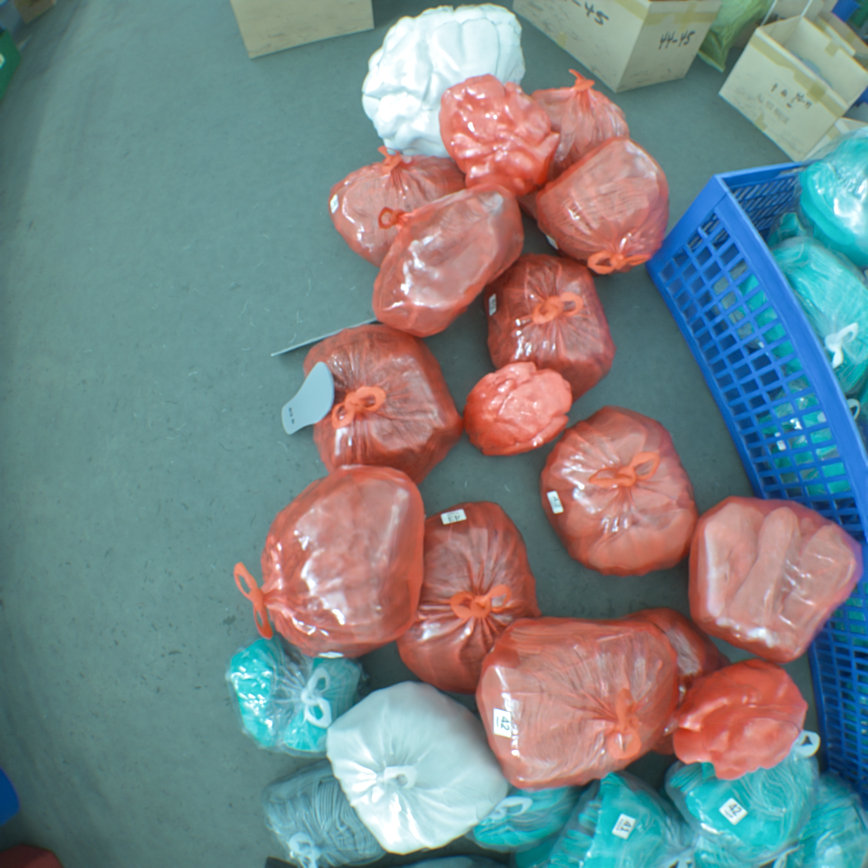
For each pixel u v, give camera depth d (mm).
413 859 669
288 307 988
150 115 1171
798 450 731
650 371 975
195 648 784
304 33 1215
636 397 958
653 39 1030
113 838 600
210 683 766
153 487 870
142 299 986
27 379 920
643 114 1207
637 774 734
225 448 900
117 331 962
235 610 813
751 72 1103
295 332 972
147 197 1073
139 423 905
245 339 965
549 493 801
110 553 824
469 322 990
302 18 1155
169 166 1103
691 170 1151
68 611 777
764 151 1209
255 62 1235
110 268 1010
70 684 726
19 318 967
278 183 1083
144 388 927
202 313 979
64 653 747
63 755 661
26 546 808
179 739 721
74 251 1025
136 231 1041
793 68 962
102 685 737
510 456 916
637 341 993
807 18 1167
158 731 721
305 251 1028
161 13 1386
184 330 967
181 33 1317
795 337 664
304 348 963
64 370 931
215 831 656
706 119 1227
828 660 782
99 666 750
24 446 874
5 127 1216
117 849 589
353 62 1229
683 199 1117
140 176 1095
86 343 952
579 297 742
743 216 678
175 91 1202
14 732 651
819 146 983
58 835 561
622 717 451
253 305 987
